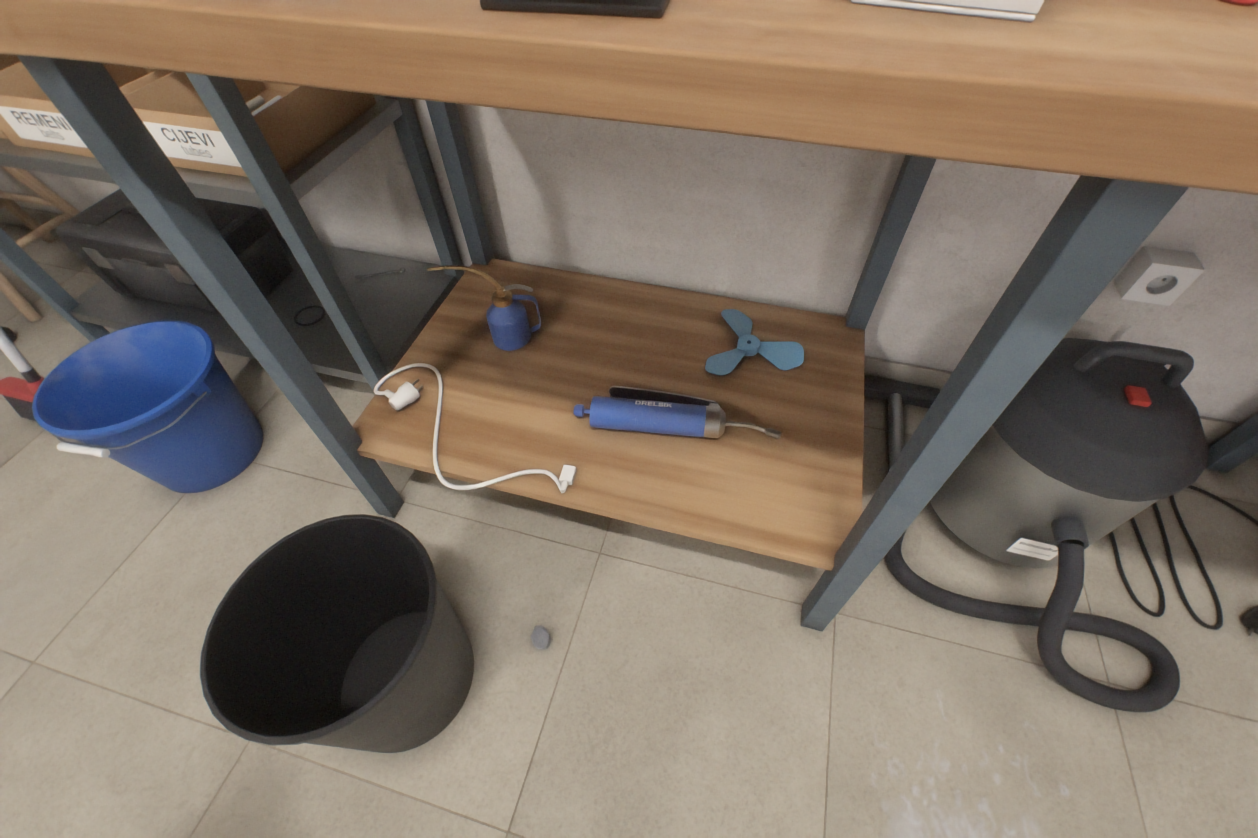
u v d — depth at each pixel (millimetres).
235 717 625
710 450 950
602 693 911
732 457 941
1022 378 448
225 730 881
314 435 1249
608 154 1076
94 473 1190
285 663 788
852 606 997
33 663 948
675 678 924
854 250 1092
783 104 286
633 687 916
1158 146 257
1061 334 409
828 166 981
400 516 1119
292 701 773
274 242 1326
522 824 802
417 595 943
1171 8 313
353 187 1309
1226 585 1015
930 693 905
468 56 310
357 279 1372
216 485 1160
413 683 684
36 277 1240
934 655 942
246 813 814
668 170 1069
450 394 1034
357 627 934
